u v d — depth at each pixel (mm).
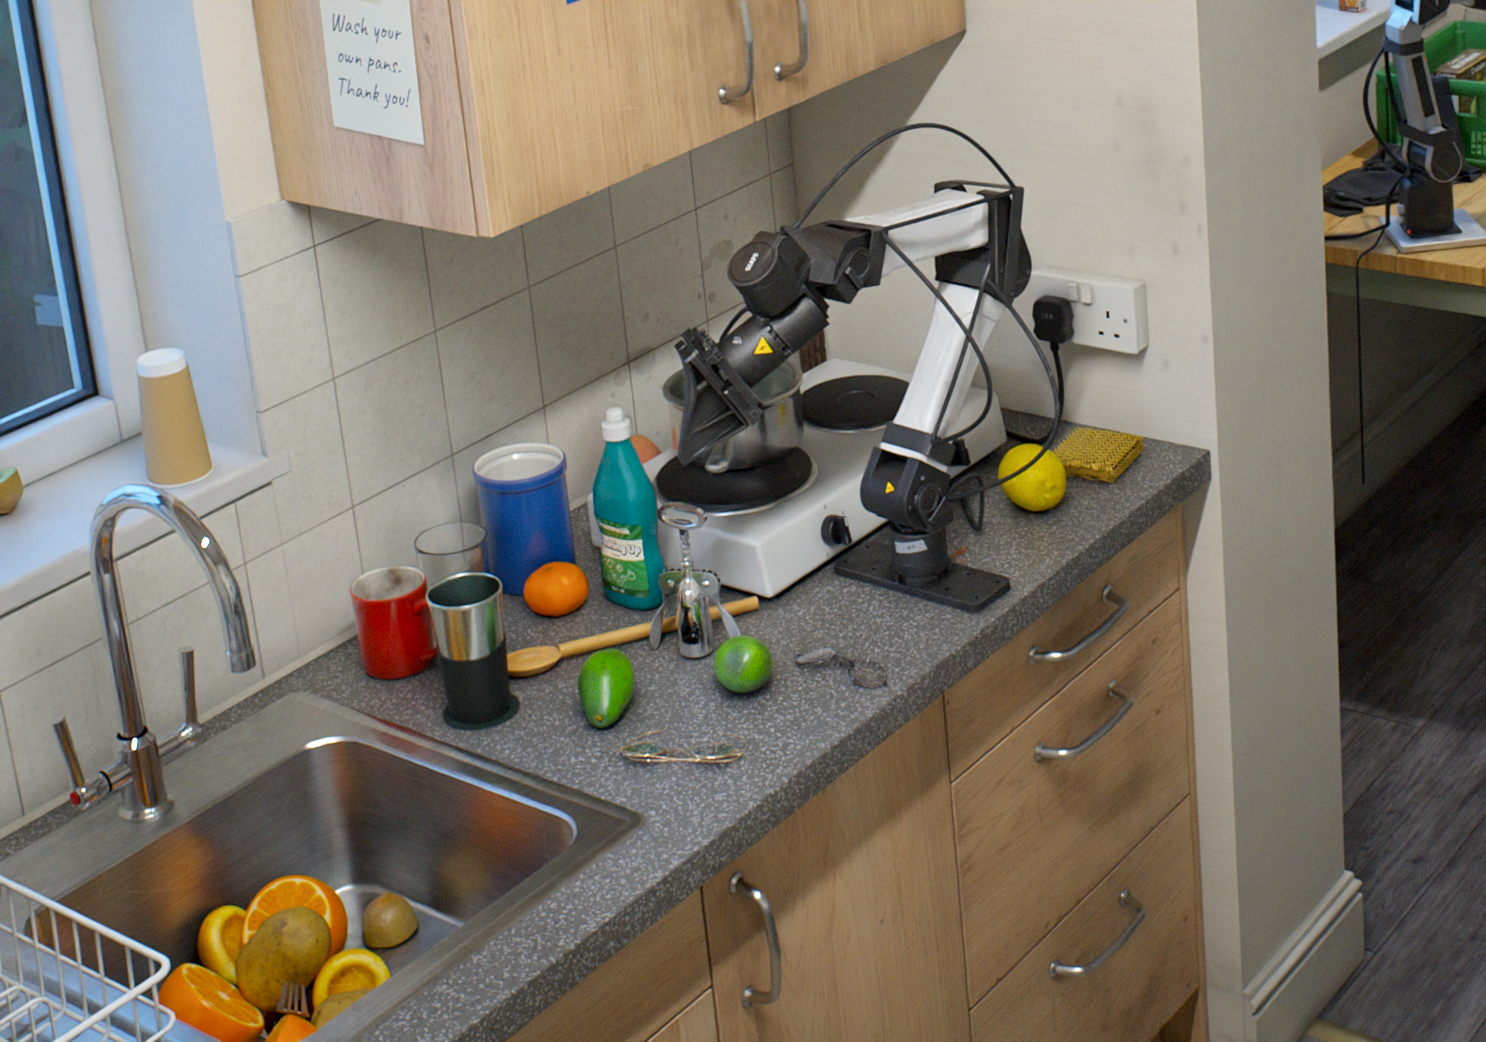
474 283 2780
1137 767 2969
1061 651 2735
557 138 2439
